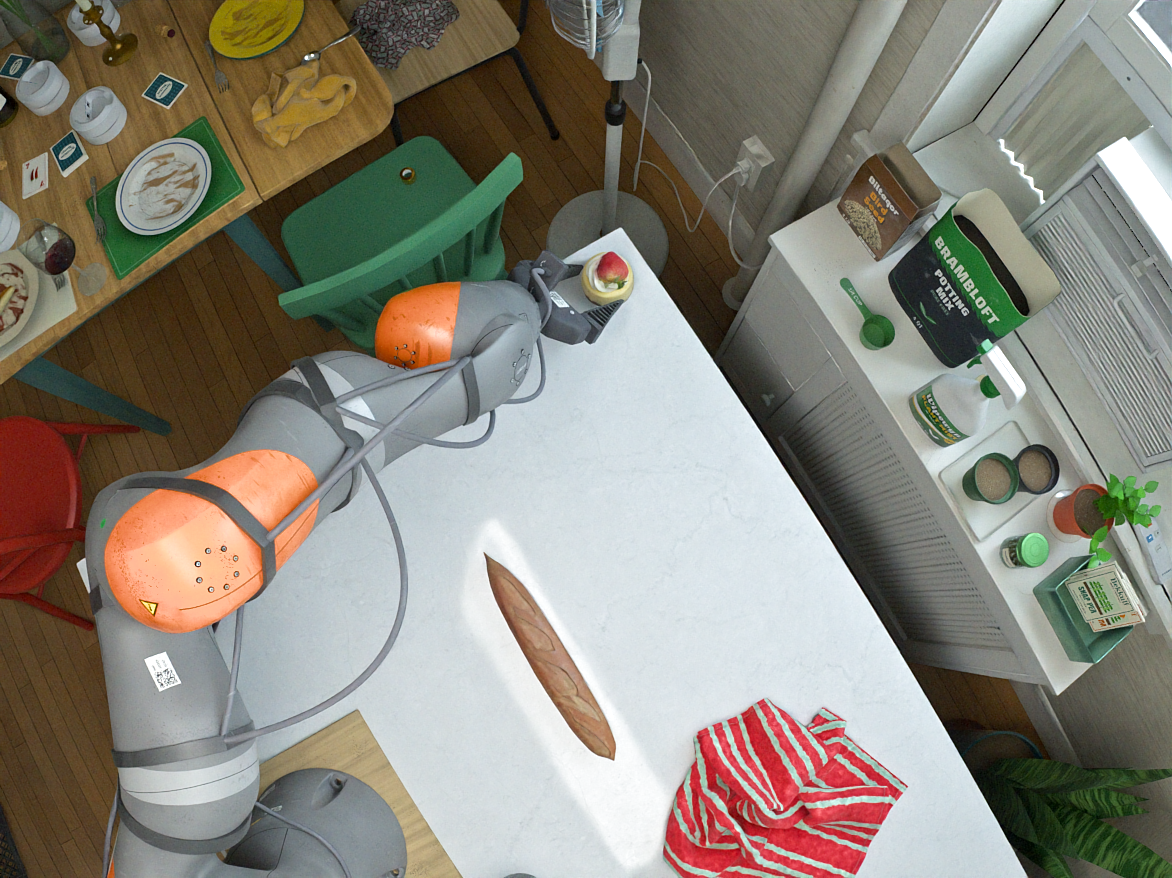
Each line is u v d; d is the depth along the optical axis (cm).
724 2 142.0
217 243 209.9
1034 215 109.7
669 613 108.8
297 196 212.2
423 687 107.2
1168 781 131.9
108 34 131.6
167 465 198.3
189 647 65.5
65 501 151.0
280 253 208.9
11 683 187.2
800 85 137.1
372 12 170.6
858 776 103.7
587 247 118.8
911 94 109.4
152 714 59.6
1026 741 158.6
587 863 102.4
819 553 110.0
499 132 214.9
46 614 190.9
